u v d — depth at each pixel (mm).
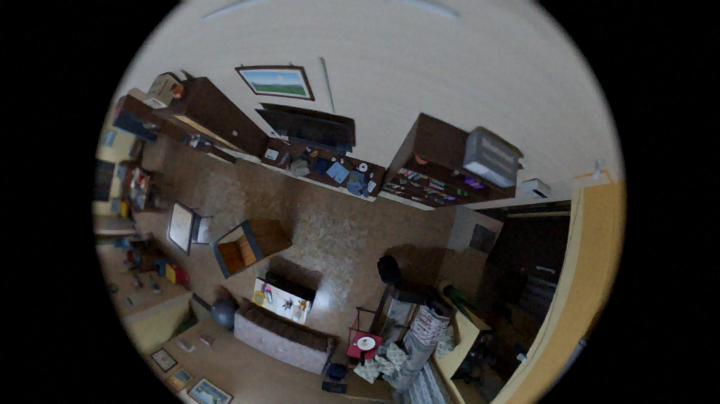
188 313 2347
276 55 687
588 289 380
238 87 1045
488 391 892
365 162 2207
